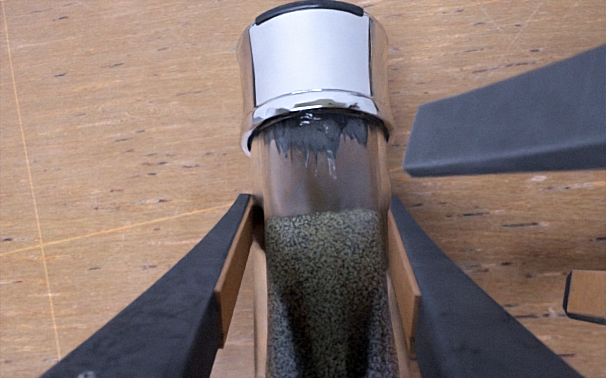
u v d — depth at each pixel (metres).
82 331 0.173
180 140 0.192
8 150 0.200
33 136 0.201
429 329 0.088
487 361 0.077
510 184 0.170
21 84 0.210
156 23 0.211
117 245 0.181
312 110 0.134
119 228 0.183
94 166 0.193
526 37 0.187
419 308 0.097
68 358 0.077
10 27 0.220
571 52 0.182
